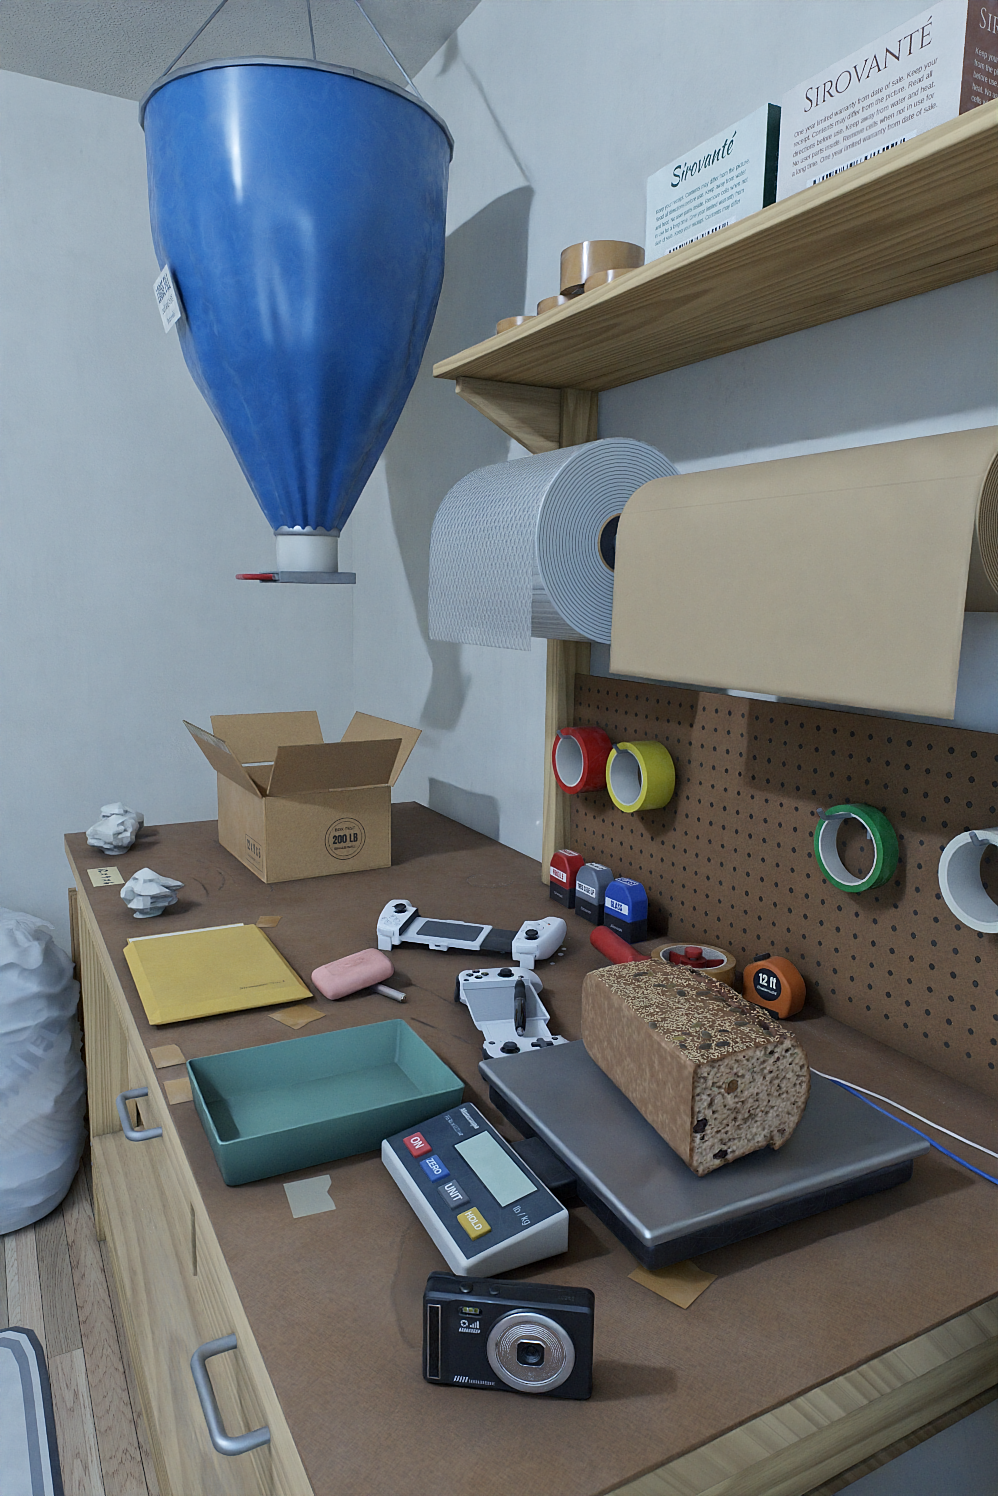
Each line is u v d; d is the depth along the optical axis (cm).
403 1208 77.9
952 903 92.5
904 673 76.9
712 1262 72.2
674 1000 84.0
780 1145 78.5
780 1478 66.0
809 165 86.7
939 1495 111.3
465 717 207.2
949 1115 93.4
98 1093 198.7
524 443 150.5
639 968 91.3
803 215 81.5
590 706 155.8
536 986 118.1
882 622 78.5
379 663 249.3
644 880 145.9
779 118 91.3
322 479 163.8
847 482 82.2
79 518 229.2
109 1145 196.3
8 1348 173.9
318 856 167.6
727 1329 65.6
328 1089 95.8
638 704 144.5
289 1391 60.0
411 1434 57.0
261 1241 73.7
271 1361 62.3
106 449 229.8
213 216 145.5
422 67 205.9
